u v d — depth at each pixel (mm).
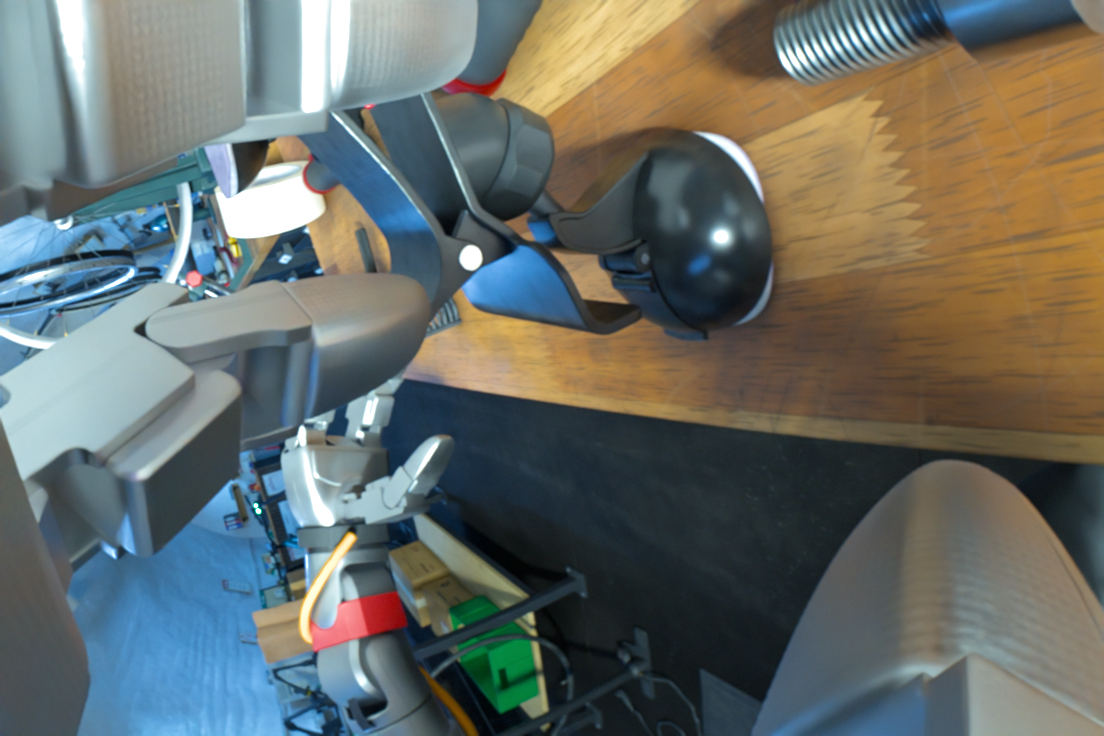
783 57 78
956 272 52
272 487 7993
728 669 764
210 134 55
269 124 68
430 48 69
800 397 102
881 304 73
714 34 108
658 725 994
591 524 1382
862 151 73
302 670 4596
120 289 3573
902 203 64
